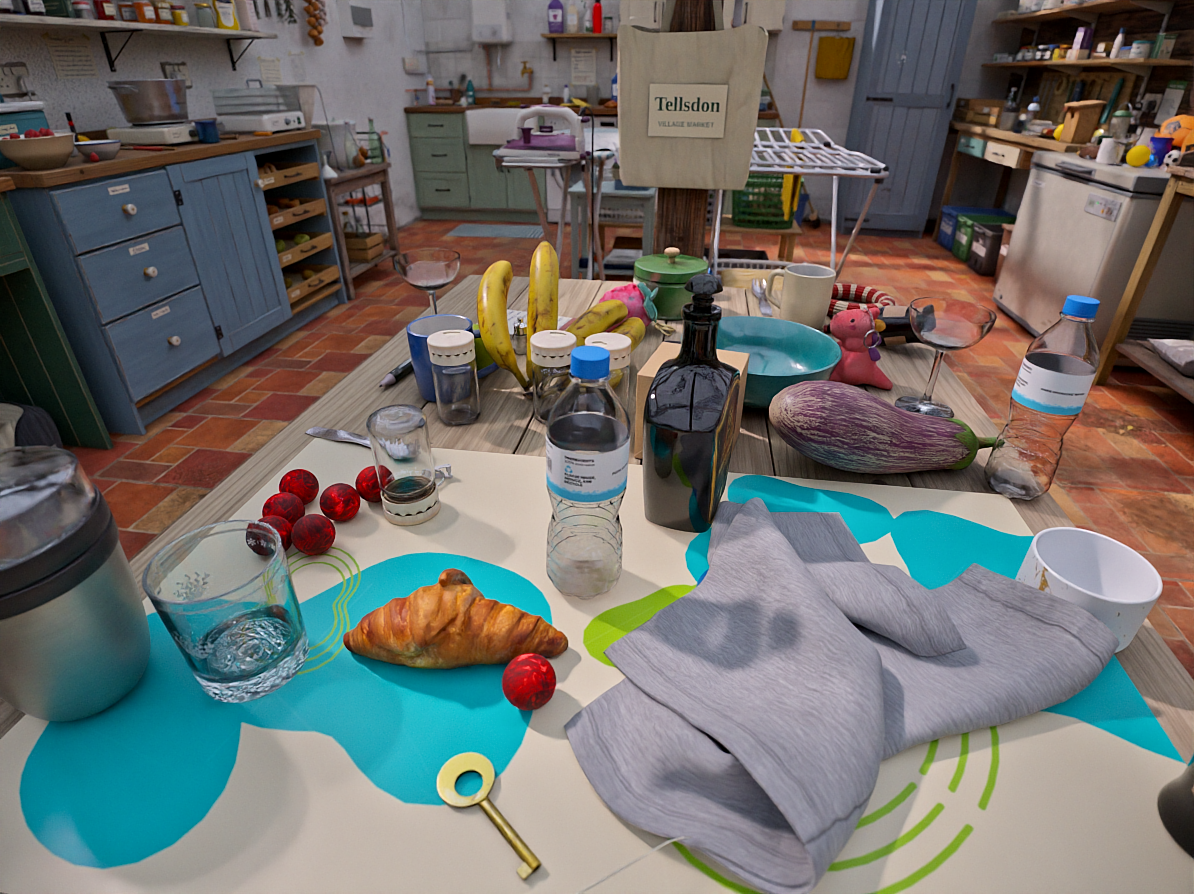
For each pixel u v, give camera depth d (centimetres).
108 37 247.3
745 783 34.7
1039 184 315.7
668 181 137.8
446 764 37.6
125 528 177.5
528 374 77.7
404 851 33.7
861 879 32.6
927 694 41.2
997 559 55.0
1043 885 32.2
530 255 448.7
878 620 45.0
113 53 250.5
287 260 297.6
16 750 37.9
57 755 37.8
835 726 36.3
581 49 520.8
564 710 41.6
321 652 45.5
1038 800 36.2
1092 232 269.4
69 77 232.8
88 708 38.8
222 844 33.7
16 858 32.4
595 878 32.7
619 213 372.0
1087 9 361.1
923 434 63.5
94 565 36.1
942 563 54.5
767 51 503.4
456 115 507.3
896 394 84.0
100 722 39.9
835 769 34.3
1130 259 256.7
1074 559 49.0
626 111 132.3
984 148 422.3
